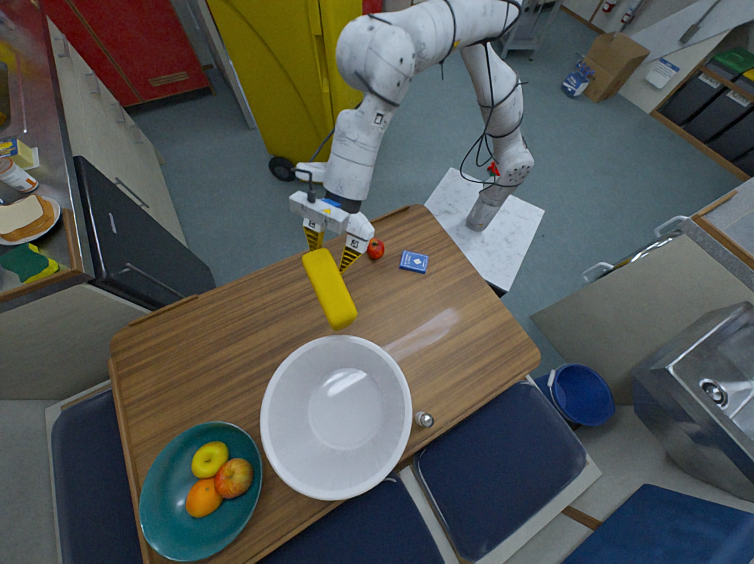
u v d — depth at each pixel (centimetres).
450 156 218.5
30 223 65.9
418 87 254.1
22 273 61.5
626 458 99.4
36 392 93.4
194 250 171.7
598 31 313.9
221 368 73.9
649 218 202.4
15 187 71.3
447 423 70.6
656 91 244.1
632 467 93.9
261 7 110.5
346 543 81.1
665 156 232.1
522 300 169.2
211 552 50.9
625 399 130.8
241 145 211.4
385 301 84.4
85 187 83.4
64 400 98.7
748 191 88.4
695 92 228.3
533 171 216.4
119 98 203.5
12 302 62.2
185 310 79.9
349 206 41.9
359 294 84.9
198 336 77.1
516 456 92.7
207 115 223.4
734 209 84.8
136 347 75.0
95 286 72.5
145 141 174.6
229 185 194.6
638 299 105.4
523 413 98.4
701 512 62.9
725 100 216.7
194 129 216.0
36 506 83.4
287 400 55.9
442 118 237.4
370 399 72.3
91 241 75.8
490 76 51.8
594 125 244.5
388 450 48.9
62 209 69.7
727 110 218.0
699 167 228.6
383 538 82.0
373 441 64.2
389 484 87.9
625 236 194.2
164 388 71.1
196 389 71.4
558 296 171.7
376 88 31.7
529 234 104.8
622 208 205.1
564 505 93.5
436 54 37.2
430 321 82.5
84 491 82.9
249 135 216.4
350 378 74.2
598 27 312.6
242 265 169.1
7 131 82.1
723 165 229.6
